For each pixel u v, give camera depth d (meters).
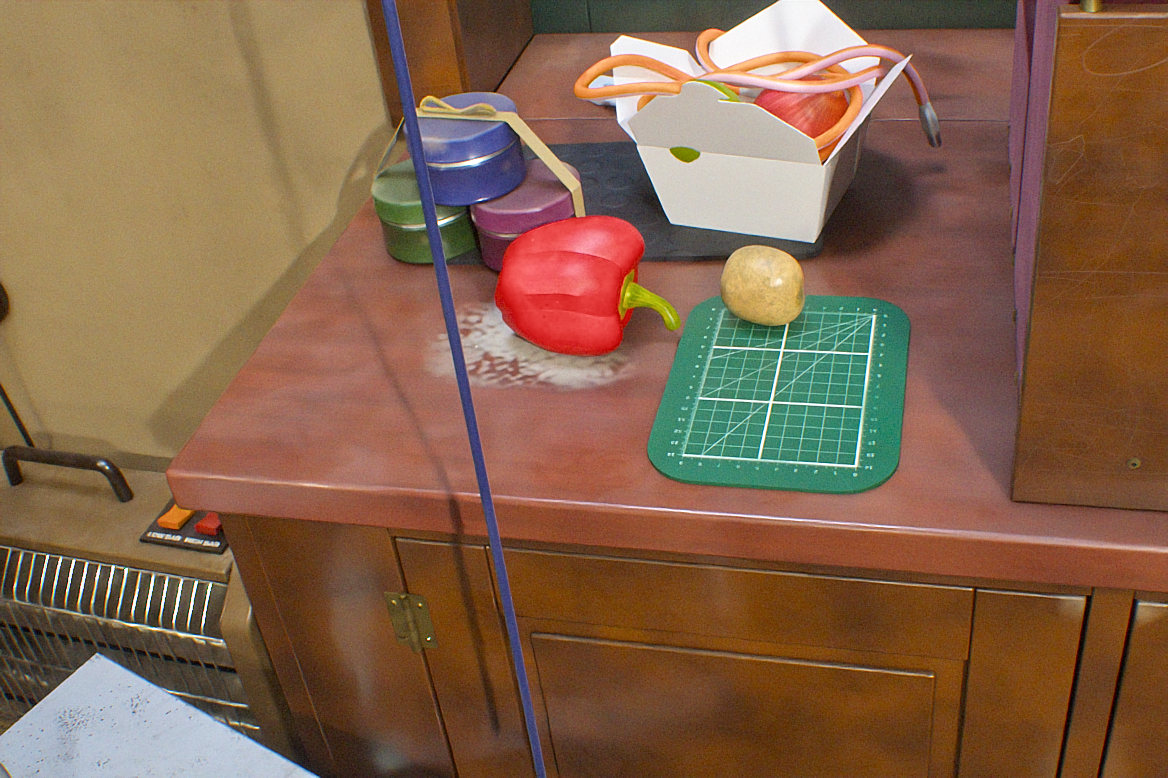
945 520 0.638
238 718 1.107
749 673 0.753
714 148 0.821
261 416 0.773
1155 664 0.673
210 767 0.682
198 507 0.751
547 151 0.840
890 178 0.919
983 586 0.669
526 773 0.861
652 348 0.784
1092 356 0.582
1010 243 0.833
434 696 0.837
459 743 0.858
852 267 0.831
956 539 0.631
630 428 0.724
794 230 0.850
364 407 0.768
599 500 0.679
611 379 0.763
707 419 0.719
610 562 0.723
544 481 0.696
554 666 0.791
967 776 0.760
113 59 1.130
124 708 0.722
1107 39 0.498
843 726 0.762
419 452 0.728
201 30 1.092
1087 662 0.683
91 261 1.278
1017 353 0.719
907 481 0.664
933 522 0.638
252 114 1.130
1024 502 0.641
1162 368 0.577
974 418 0.697
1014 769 0.746
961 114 0.988
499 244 0.850
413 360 0.802
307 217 1.183
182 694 1.108
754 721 0.778
